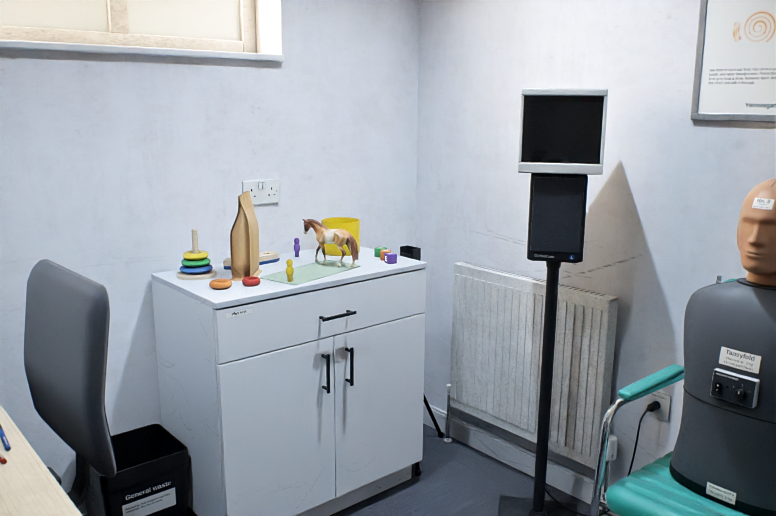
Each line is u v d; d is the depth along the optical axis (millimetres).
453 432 2957
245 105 2363
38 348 1649
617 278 2281
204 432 2073
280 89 2441
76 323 1481
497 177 2609
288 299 2057
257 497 2100
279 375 2080
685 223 2081
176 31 2354
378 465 2422
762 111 1865
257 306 1990
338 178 2672
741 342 1572
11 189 1928
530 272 2551
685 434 1729
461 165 2739
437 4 2719
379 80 2725
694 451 1694
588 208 2329
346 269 2283
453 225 2816
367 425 2355
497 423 2664
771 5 1810
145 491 2070
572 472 2512
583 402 2344
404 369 2428
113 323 2184
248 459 2056
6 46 1838
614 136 2220
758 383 1542
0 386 1992
